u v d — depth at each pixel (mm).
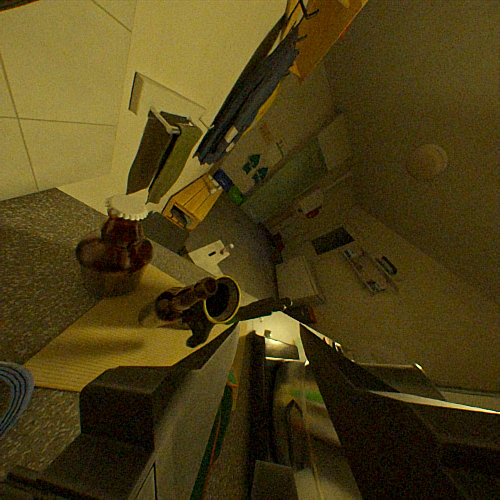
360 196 2818
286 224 3845
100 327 205
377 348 1701
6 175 174
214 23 284
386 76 1169
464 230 1244
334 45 1485
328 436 235
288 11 486
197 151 794
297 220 3716
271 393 340
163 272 317
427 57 884
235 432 287
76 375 172
